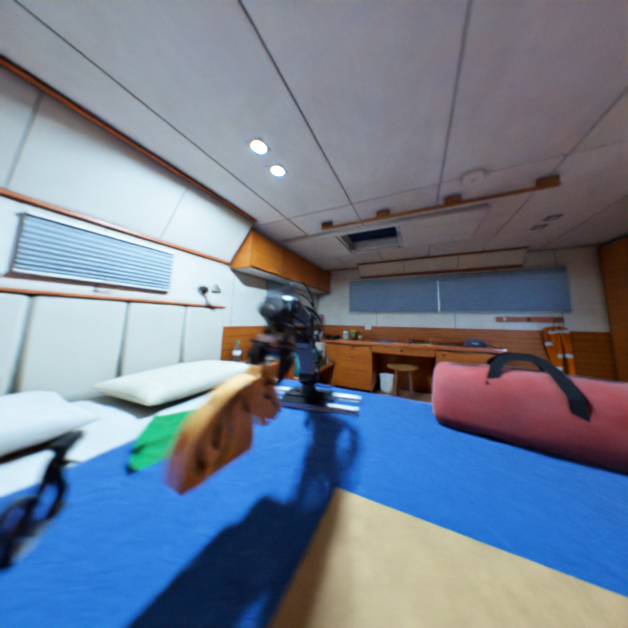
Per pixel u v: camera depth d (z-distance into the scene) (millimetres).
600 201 1326
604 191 1227
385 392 2464
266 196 1334
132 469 482
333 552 313
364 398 954
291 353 466
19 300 778
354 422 726
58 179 857
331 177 1148
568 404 558
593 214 1482
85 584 273
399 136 888
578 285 2048
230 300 1735
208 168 1095
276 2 520
